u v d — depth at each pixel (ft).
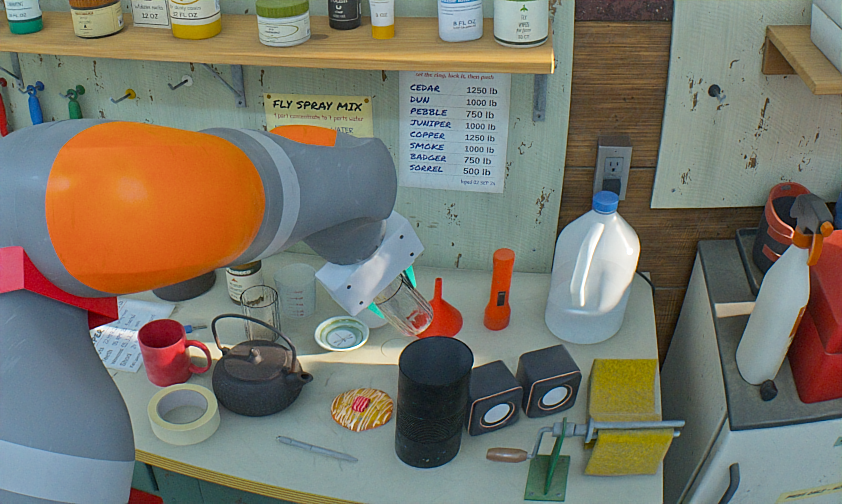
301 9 3.668
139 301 4.350
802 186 3.048
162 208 1.424
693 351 3.087
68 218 1.425
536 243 4.013
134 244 1.402
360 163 2.430
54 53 4.166
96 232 1.406
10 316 1.424
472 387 2.920
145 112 4.891
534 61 3.079
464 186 4.108
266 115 4.514
